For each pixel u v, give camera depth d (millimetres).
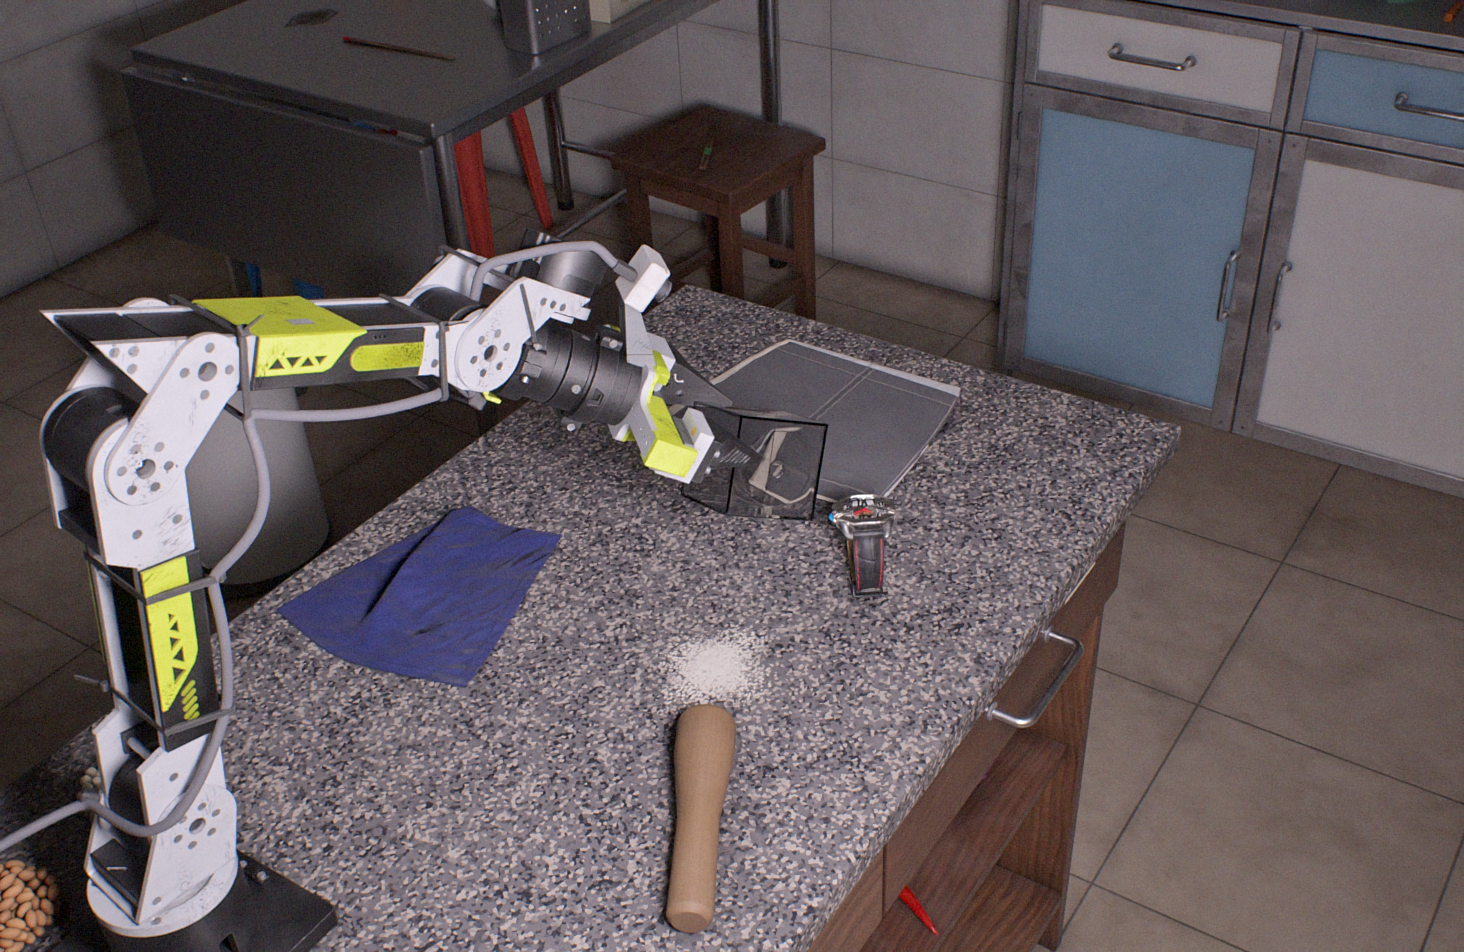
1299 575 2595
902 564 1378
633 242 3103
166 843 972
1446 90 2228
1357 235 2414
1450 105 2236
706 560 1394
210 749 959
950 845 1681
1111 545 1549
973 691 1245
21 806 1188
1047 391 1593
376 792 1184
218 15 2850
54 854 1147
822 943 1185
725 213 2898
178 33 2781
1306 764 2255
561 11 2624
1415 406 2510
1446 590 2549
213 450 2507
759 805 1157
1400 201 2349
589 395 1094
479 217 3488
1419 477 2566
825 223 3522
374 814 1166
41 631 2615
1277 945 2005
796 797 1162
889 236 3441
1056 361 2857
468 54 2636
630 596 1358
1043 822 1888
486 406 2785
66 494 892
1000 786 1746
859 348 1677
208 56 2680
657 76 3569
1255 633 2485
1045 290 2788
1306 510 2736
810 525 1429
